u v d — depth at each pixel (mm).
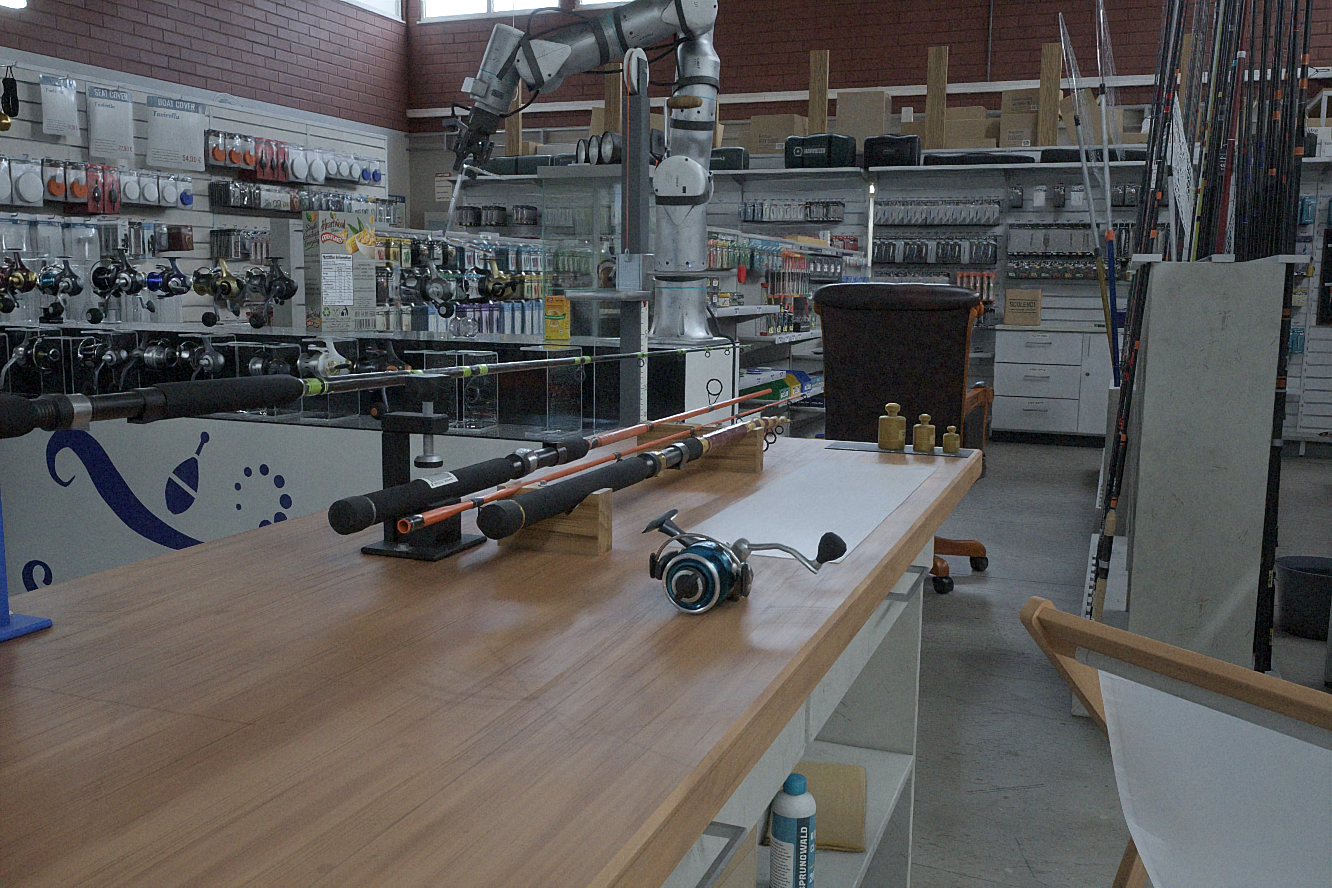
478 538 1082
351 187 8777
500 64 2762
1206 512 2956
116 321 3472
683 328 2737
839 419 4386
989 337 8882
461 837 515
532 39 2657
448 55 12264
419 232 5328
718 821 822
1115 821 2508
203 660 747
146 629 811
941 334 4173
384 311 4831
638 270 2110
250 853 498
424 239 5409
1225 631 2975
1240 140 4288
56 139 6340
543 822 530
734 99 11154
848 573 994
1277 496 2936
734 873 1172
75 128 6321
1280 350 2904
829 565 1021
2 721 640
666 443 1548
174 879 475
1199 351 2915
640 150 2085
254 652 764
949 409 4254
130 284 3203
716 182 9512
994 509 5993
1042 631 1406
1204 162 3940
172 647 772
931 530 1302
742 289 5403
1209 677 1211
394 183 12372
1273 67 3361
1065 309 8657
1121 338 8123
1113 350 4892
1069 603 4233
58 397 837
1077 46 10044
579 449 1321
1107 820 2513
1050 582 4530
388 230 5089
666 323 2742
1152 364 2959
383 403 2652
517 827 525
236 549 1051
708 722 654
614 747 617
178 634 800
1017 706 3190
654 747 618
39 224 6008
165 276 3155
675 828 559
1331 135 8039
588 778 578
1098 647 1344
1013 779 2717
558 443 1280
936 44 10465
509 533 928
